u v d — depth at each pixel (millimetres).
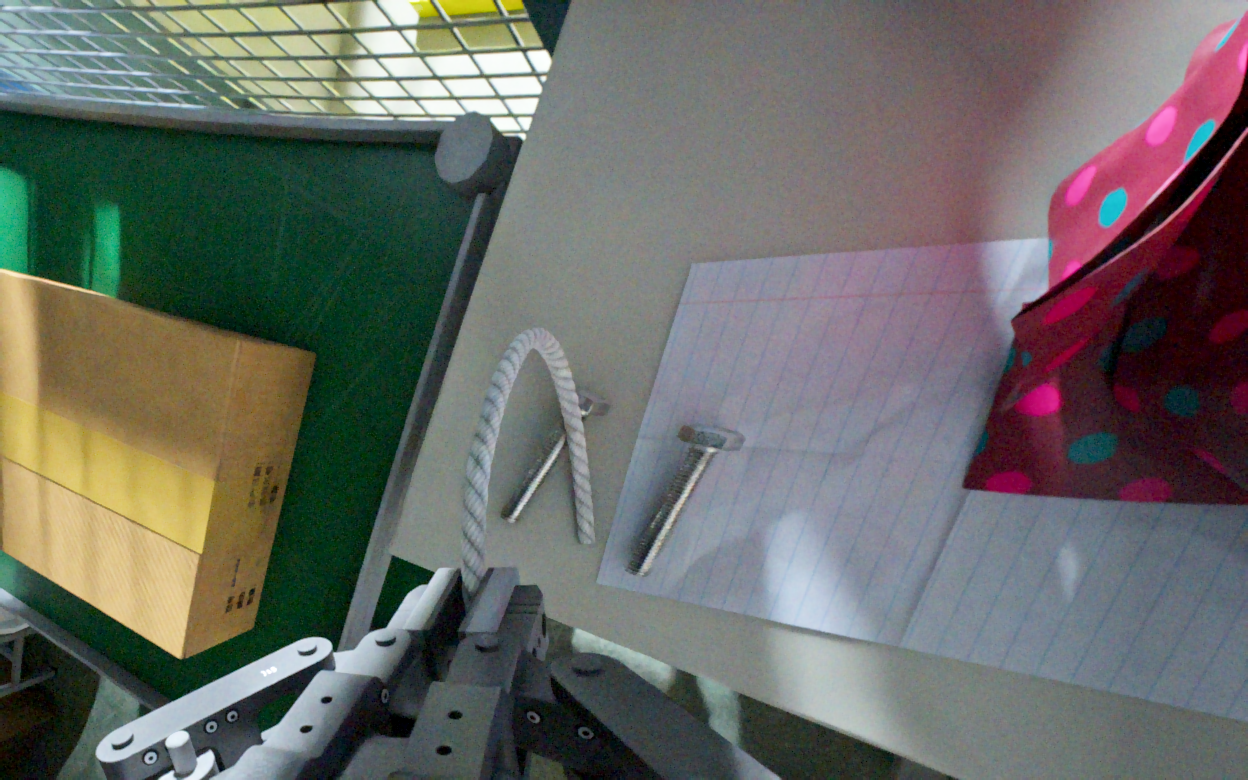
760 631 257
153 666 568
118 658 596
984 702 229
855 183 223
